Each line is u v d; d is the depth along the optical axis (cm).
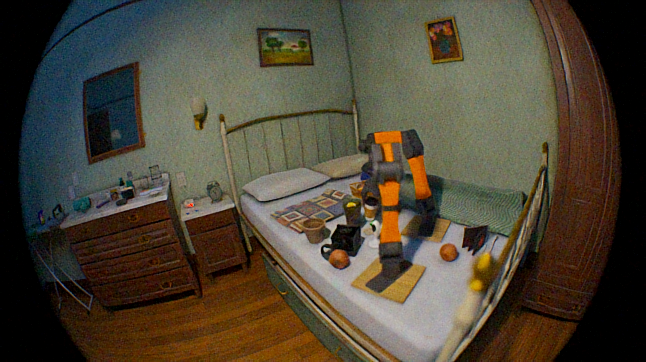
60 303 65.3
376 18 197.9
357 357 73.5
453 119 166.1
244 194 196.7
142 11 124.8
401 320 58.0
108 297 102.6
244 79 193.7
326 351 104.6
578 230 51.4
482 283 29.5
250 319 132.8
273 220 141.0
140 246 121.3
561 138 59.4
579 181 51.8
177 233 141.3
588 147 44.3
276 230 129.3
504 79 118.4
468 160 162.7
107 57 118.1
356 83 250.4
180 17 148.6
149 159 160.0
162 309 131.6
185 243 169.4
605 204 32.4
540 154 107.0
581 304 31.0
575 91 44.9
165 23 142.5
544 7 39.7
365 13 206.7
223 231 167.8
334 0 225.5
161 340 99.6
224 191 200.1
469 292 31.2
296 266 111.4
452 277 70.7
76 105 107.9
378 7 190.4
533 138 110.0
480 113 144.0
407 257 89.2
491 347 72.8
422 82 181.2
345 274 85.3
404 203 135.8
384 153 76.8
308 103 231.0
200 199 184.7
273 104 212.3
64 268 99.7
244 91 195.8
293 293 119.6
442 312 56.4
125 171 148.5
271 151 218.6
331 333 89.0
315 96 233.9
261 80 202.2
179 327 116.7
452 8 130.3
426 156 198.2
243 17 180.0
